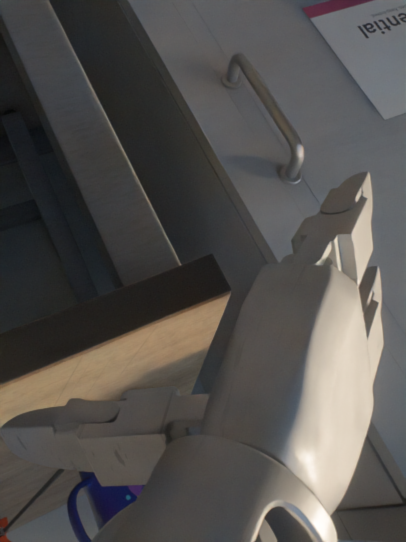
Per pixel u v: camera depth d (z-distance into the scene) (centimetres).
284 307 18.2
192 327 31.3
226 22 51.3
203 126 45.6
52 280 105.2
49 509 82.8
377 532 40.6
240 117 46.4
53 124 36.6
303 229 22.9
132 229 33.6
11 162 115.5
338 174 44.7
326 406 16.7
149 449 19.1
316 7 53.4
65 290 104.5
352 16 53.3
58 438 20.6
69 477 62.5
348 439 18.8
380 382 37.2
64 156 35.7
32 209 103.3
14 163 116.1
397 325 39.2
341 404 17.9
